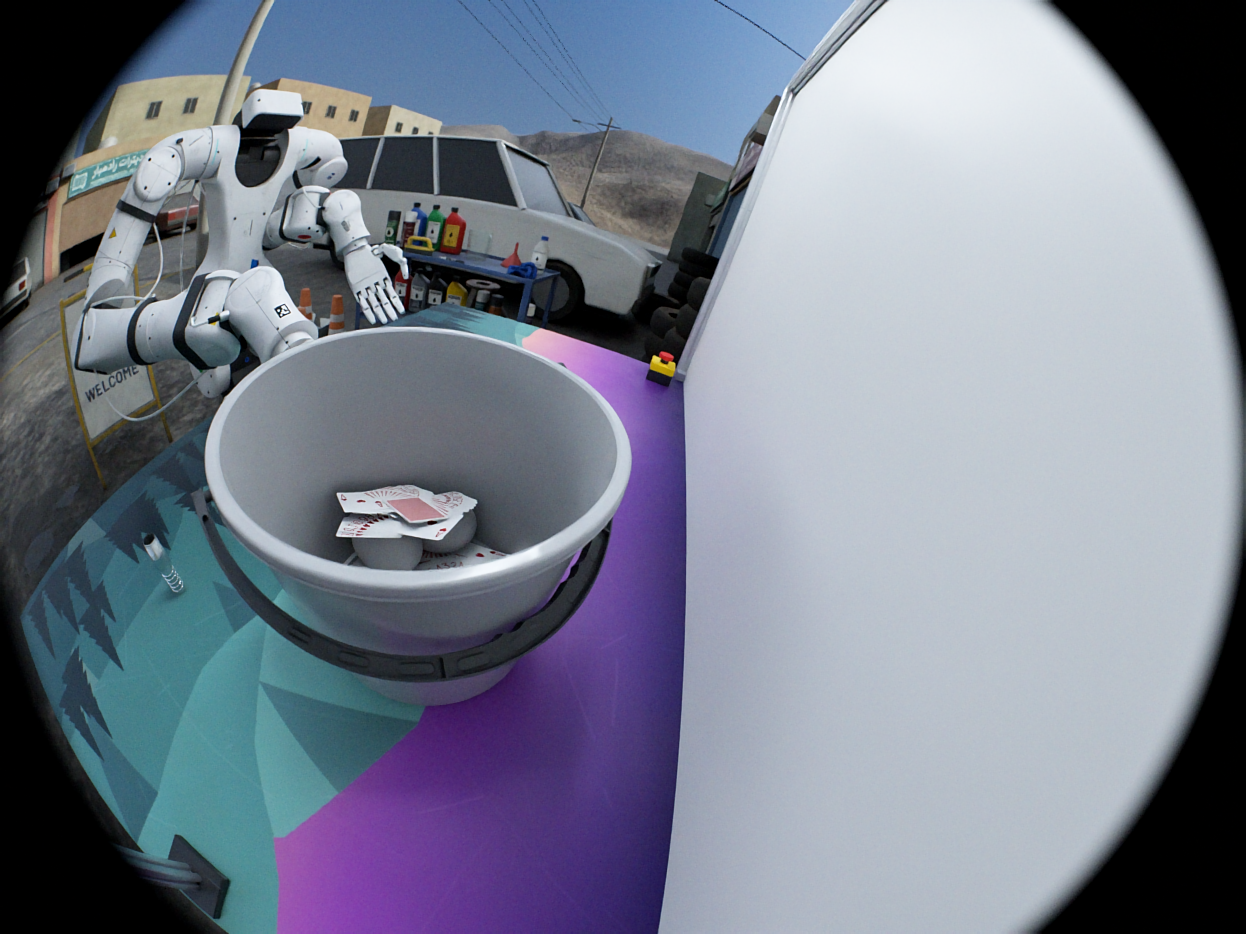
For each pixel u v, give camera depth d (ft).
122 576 0.553
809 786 0.471
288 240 1.595
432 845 0.572
